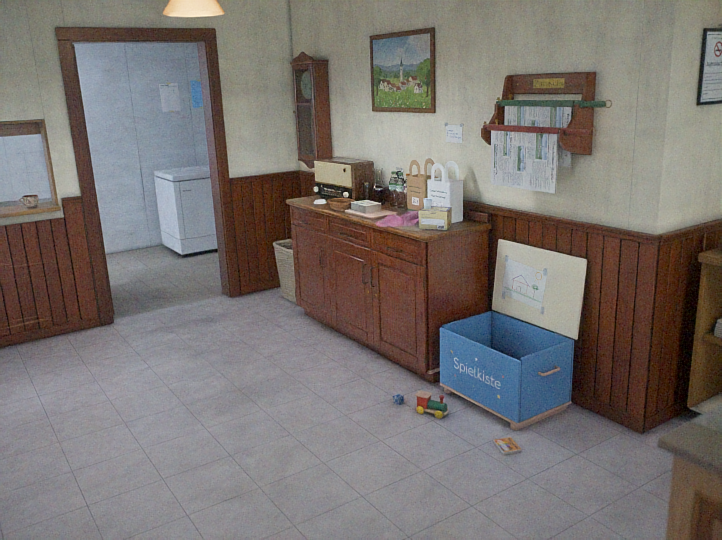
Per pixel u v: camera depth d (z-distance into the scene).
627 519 2.668
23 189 8.519
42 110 4.584
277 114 5.552
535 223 3.611
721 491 1.474
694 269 3.242
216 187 5.436
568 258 3.424
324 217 4.506
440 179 4.039
